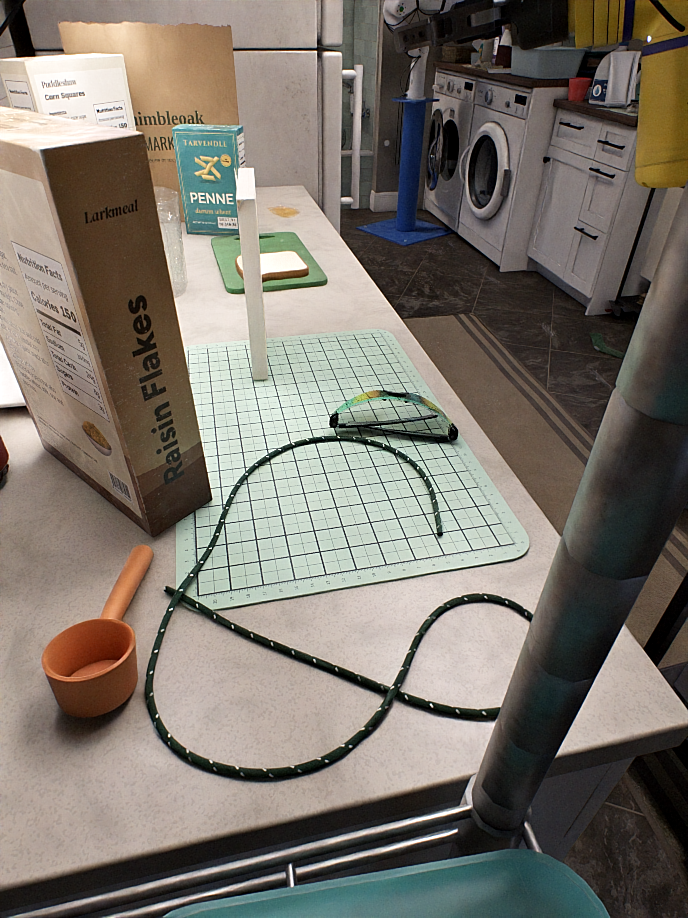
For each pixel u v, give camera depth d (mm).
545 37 567
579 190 2967
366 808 338
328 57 1388
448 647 415
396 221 4195
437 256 3800
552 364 2642
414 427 630
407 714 375
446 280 3460
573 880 179
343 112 4872
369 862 275
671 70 529
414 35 589
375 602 446
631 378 128
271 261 985
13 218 376
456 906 169
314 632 424
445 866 181
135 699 382
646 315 123
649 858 1098
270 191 1460
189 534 499
